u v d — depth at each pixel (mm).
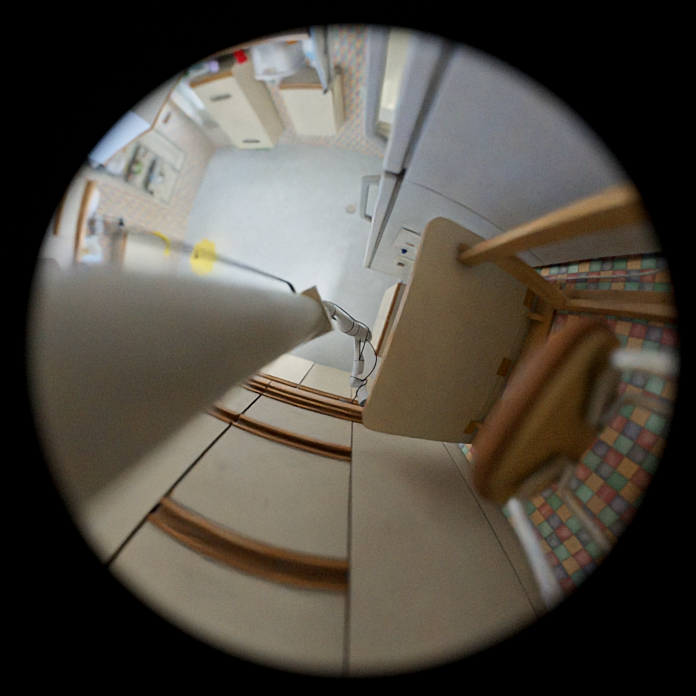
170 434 54
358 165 1506
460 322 389
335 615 88
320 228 1755
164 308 52
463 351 410
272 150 1396
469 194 254
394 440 523
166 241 88
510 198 205
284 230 1753
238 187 1543
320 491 293
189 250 116
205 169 1376
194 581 70
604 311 157
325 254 1844
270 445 365
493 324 388
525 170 131
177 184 1140
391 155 227
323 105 688
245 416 412
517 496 100
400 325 394
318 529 215
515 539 191
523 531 70
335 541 201
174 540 102
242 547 142
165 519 122
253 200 1618
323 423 513
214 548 126
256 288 157
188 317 65
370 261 1079
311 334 338
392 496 317
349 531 227
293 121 863
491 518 259
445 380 432
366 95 117
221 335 87
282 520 212
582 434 106
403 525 249
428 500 316
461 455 504
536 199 168
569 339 90
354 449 442
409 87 84
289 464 334
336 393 1233
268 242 1790
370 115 156
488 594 96
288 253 1835
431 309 382
